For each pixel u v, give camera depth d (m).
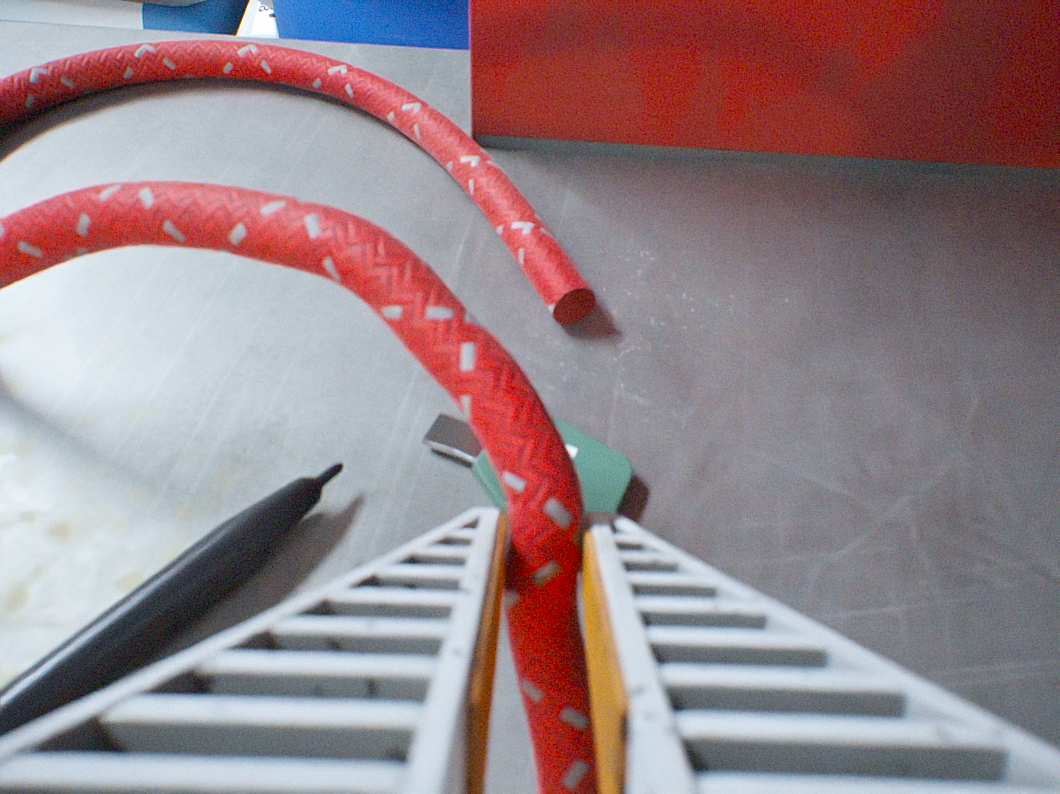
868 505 0.177
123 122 0.260
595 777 0.122
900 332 0.212
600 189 0.247
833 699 0.074
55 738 0.062
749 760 0.065
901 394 0.198
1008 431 0.192
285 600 0.158
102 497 0.171
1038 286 0.225
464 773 0.072
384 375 0.196
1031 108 0.242
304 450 0.181
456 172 0.238
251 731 0.066
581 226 0.235
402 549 0.111
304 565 0.163
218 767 0.058
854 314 0.215
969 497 0.179
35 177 0.240
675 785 0.057
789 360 0.204
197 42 0.271
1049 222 0.244
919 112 0.244
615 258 0.226
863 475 0.182
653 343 0.206
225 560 0.153
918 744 0.065
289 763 0.059
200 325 0.204
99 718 0.066
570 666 0.126
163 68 0.270
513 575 0.127
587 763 0.122
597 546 0.116
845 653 0.081
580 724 0.124
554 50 0.236
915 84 0.238
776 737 0.065
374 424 0.186
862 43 0.230
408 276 0.129
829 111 0.245
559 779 0.122
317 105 0.271
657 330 0.209
